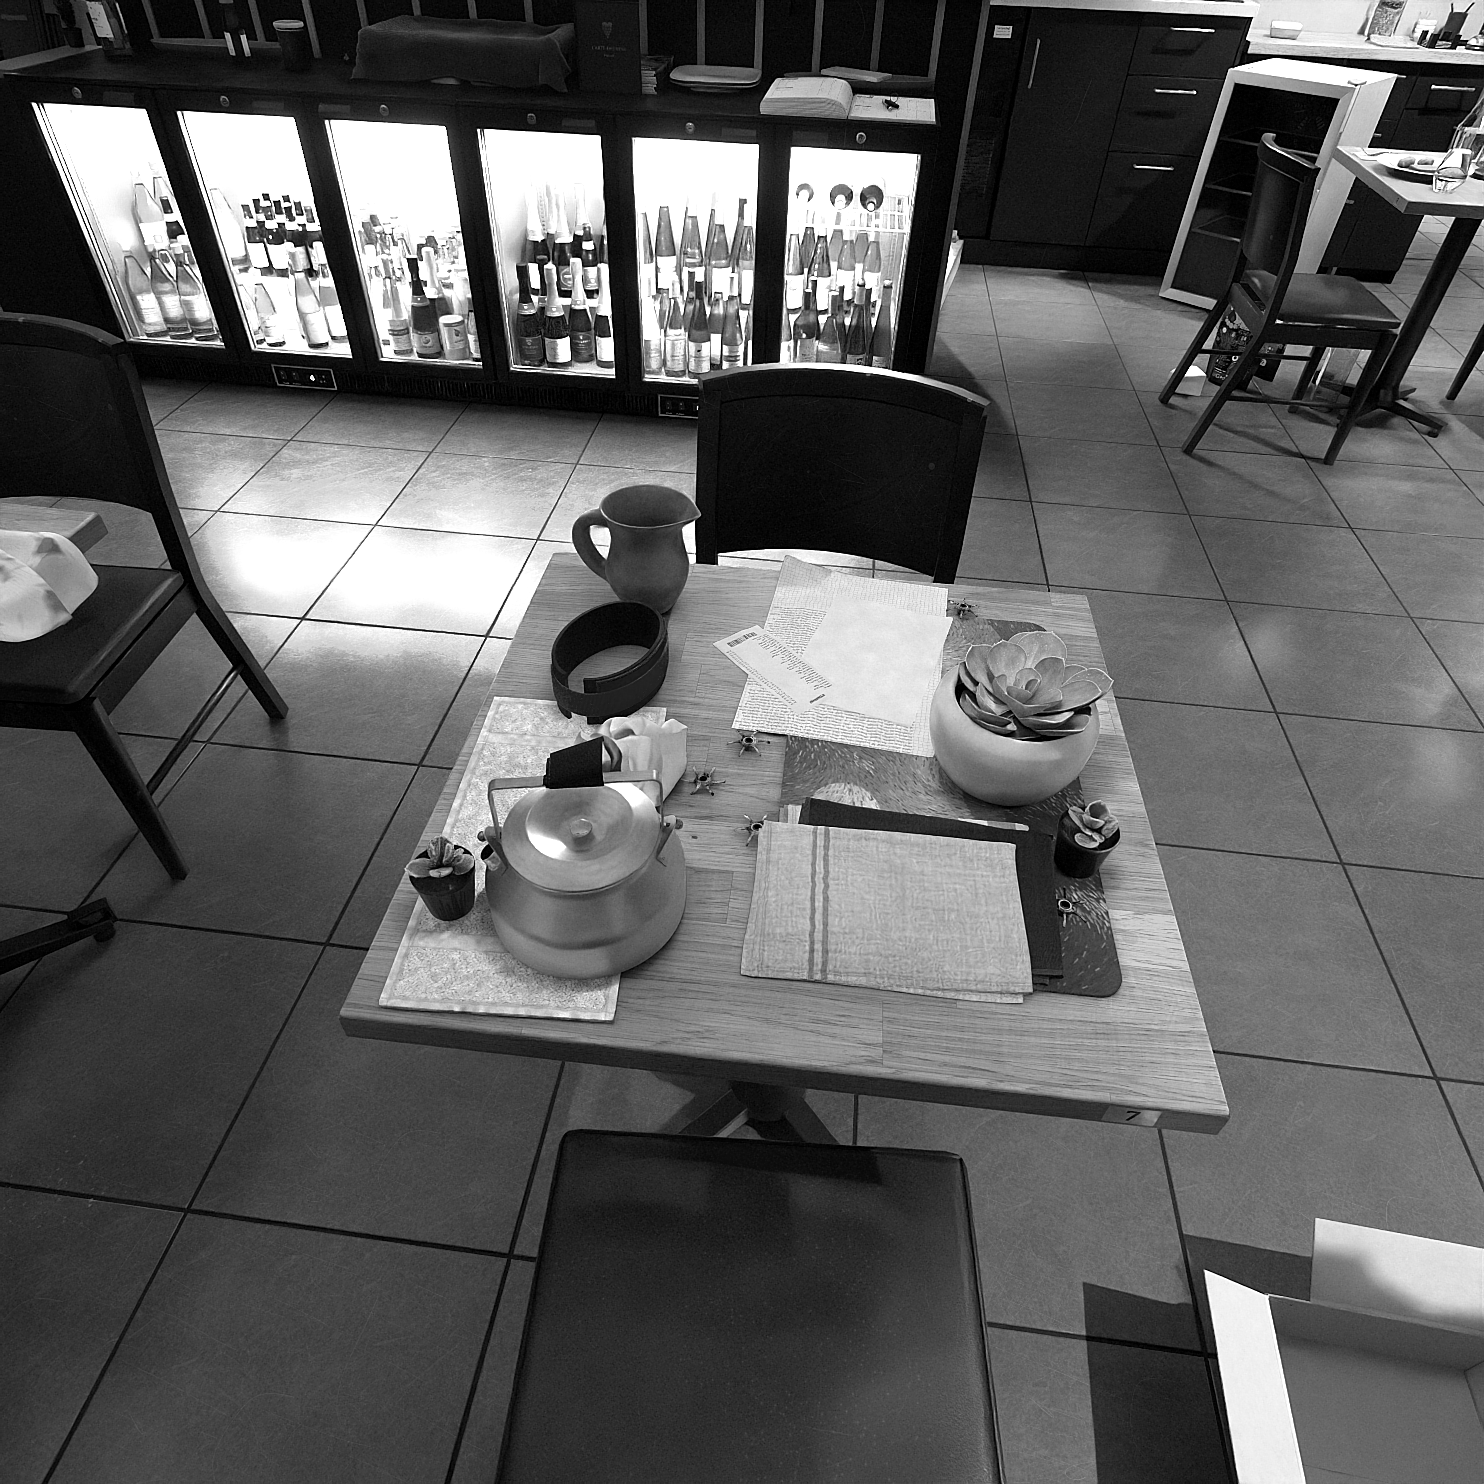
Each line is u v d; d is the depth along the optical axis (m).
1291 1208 1.415
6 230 3.146
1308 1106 1.532
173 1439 1.177
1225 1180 1.442
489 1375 1.235
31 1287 1.294
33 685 1.492
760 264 2.883
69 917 1.642
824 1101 1.516
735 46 2.979
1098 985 0.804
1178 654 2.394
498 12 2.993
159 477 1.642
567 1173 0.970
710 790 0.958
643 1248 0.913
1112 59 4.013
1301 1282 1.341
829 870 0.870
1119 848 0.921
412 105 2.709
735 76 2.960
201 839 1.873
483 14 3.001
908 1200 0.954
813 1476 0.789
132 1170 1.410
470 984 0.788
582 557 1.166
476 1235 1.357
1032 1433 1.205
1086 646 1.155
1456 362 3.863
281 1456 1.167
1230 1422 1.078
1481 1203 1.428
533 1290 0.894
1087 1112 0.748
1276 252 2.823
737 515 1.625
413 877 0.816
